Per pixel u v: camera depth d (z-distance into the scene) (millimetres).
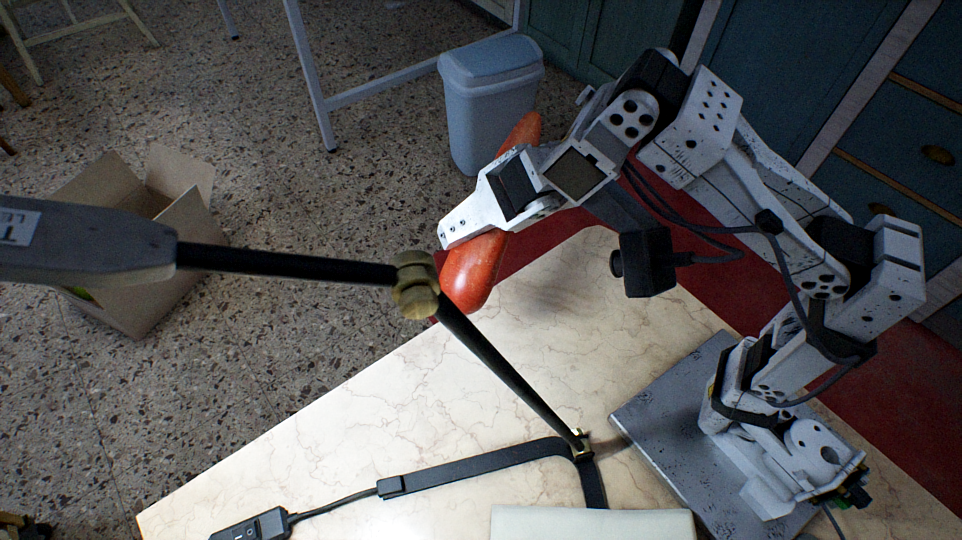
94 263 116
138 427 1285
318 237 1678
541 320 529
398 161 1909
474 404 473
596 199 277
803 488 369
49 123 2022
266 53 2350
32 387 1343
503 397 477
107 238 121
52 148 1929
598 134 241
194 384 1359
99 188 1453
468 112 1607
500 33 2072
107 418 1297
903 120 1281
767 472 404
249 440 1271
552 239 1689
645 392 467
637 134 237
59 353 1406
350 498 412
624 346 512
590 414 468
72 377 1363
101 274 116
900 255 237
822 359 287
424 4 2657
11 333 1441
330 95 2156
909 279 230
